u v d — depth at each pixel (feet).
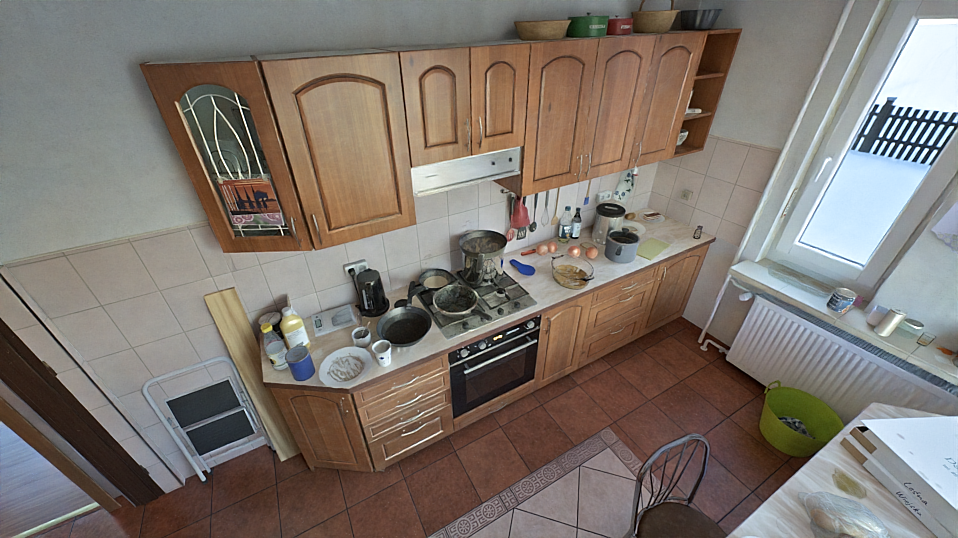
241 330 6.093
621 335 8.936
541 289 7.256
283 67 3.990
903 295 6.233
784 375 7.830
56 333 4.951
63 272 4.749
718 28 7.535
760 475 6.886
